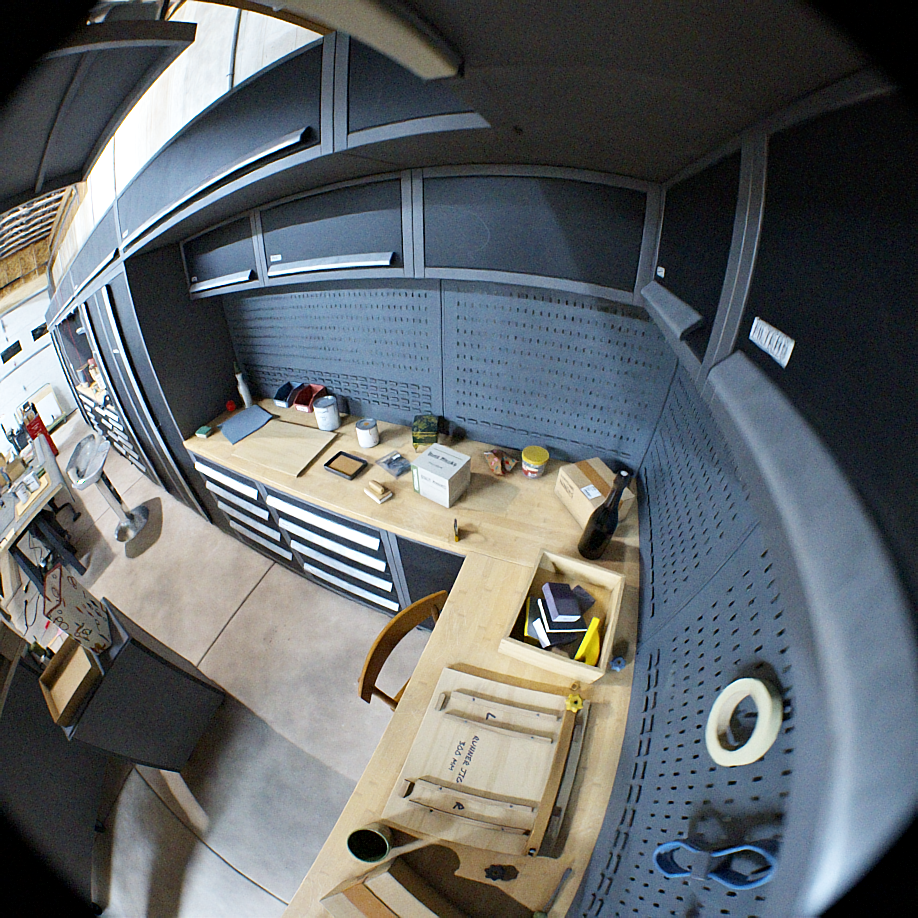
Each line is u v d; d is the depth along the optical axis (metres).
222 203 0.610
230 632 1.528
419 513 1.099
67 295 1.257
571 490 1.064
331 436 1.416
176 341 1.229
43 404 3.181
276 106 0.361
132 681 0.644
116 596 1.499
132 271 0.852
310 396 1.569
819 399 0.121
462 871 0.307
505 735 0.555
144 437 1.802
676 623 0.550
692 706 0.361
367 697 0.785
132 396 1.486
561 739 0.522
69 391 3.885
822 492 0.100
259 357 1.571
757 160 0.135
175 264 1.058
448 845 0.360
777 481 0.132
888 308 0.053
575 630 0.705
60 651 0.478
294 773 0.978
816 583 0.082
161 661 0.802
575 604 0.740
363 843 0.344
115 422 2.083
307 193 0.774
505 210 0.679
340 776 1.011
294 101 0.353
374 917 0.156
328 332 1.326
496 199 0.667
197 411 1.473
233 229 0.920
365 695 0.769
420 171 0.665
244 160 0.439
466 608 0.834
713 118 0.146
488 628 0.788
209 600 1.668
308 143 0.420
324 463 1.295
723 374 0.229
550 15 0.073
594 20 0.068
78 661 0.515
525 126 0.331
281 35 0.449
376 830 0.337
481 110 0.278
